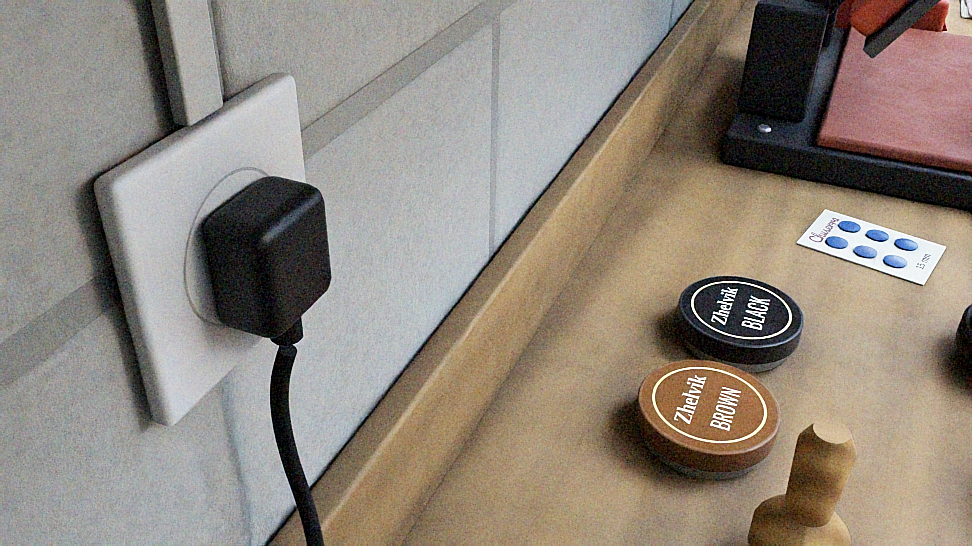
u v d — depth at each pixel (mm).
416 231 440
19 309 228
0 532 238
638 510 488
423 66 410
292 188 277
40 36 215
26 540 247
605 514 485
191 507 317
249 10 282
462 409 504
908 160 761
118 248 242
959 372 587
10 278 223
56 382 244
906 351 604
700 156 835
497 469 511
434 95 422
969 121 806
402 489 446
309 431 385
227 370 297
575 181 623
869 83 875
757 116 837
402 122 398
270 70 300
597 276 671
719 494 498
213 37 273
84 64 229
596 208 690
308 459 390
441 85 427
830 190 785
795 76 806
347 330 396
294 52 310
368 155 376
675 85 876
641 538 472
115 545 283
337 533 387
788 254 700
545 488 499
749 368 581
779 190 784
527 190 592
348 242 378
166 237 254
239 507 347
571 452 522
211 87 261
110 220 238
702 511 488
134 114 249
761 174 808
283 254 266
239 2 277
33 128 219
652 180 795
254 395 338
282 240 264
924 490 503
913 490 503
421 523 478
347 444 414
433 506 488
